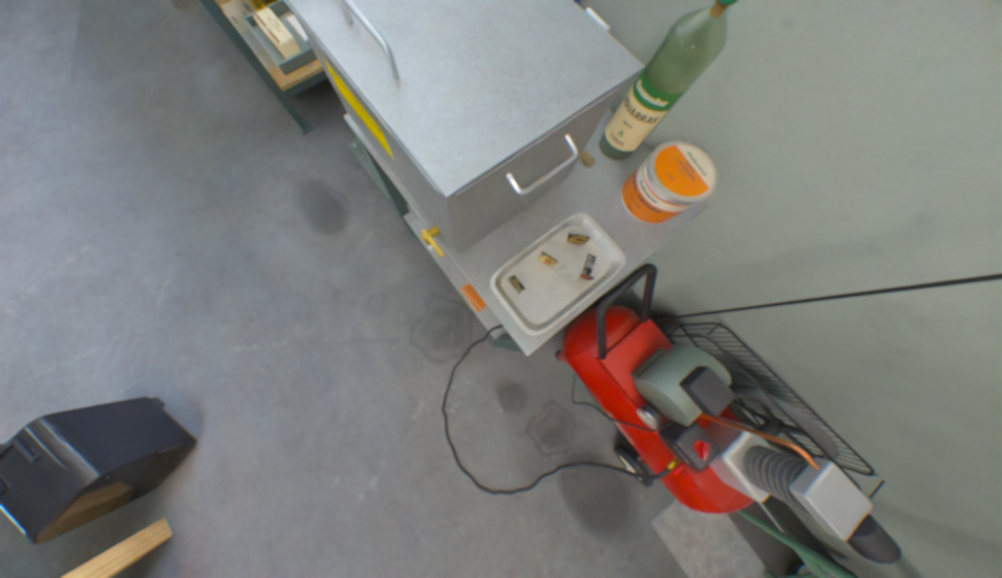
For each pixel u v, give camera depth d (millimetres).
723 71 451
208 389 1078
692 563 977
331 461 1030
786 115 422
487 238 555
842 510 472
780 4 365
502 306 523
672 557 986
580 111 305
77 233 1214
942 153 333
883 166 376
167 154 1318
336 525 983
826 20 344
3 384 1063
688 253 721
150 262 1191
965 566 617
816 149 418
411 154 282
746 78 434
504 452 1052
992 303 370
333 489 1009
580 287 534
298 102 1408
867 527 462
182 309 1148
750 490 603
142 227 1228
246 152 1331
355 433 1054
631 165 604
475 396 1097
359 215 1268
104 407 890
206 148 1331
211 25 1513
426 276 1208
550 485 1030
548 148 354
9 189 1255
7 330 1111
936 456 533
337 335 1139
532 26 327
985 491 503
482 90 303
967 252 362
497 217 457
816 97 387
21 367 1079
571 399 1103
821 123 398
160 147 1326
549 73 311
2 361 1083
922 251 393
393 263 1218
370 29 277
